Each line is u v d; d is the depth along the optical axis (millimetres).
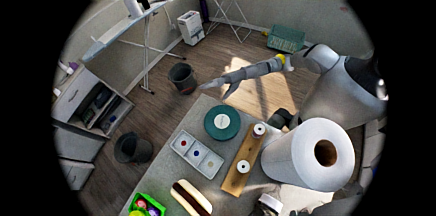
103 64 1294
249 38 2072
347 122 295
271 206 263
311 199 302
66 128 936
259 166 369
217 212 322
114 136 1477
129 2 895
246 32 2168
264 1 1661
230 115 410
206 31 2312
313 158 163
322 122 185
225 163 385
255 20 2033
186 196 317
